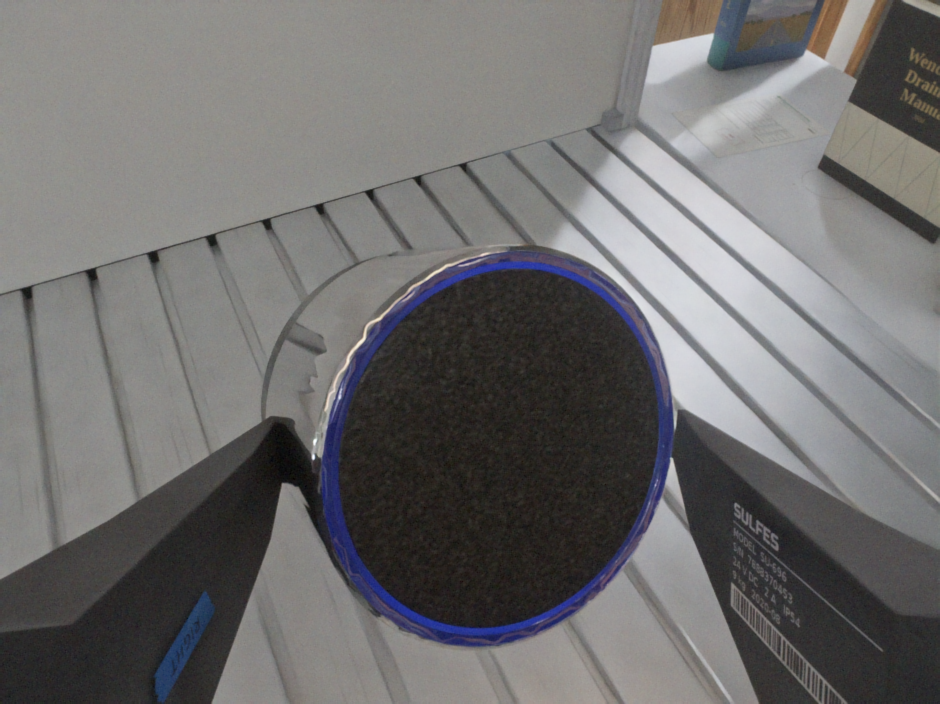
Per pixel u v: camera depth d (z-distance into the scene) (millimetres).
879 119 939
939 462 509
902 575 76
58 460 502
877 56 910
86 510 476
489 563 110
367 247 664
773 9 1196
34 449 508
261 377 556
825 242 935
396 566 103
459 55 666
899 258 914
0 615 72
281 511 477
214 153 619
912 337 819
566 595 118
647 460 122
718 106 1169
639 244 671
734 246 670
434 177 741
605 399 117
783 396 548
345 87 634
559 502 115
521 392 109
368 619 440
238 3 544
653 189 731
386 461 100
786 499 92
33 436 516
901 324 834
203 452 508
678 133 1113
